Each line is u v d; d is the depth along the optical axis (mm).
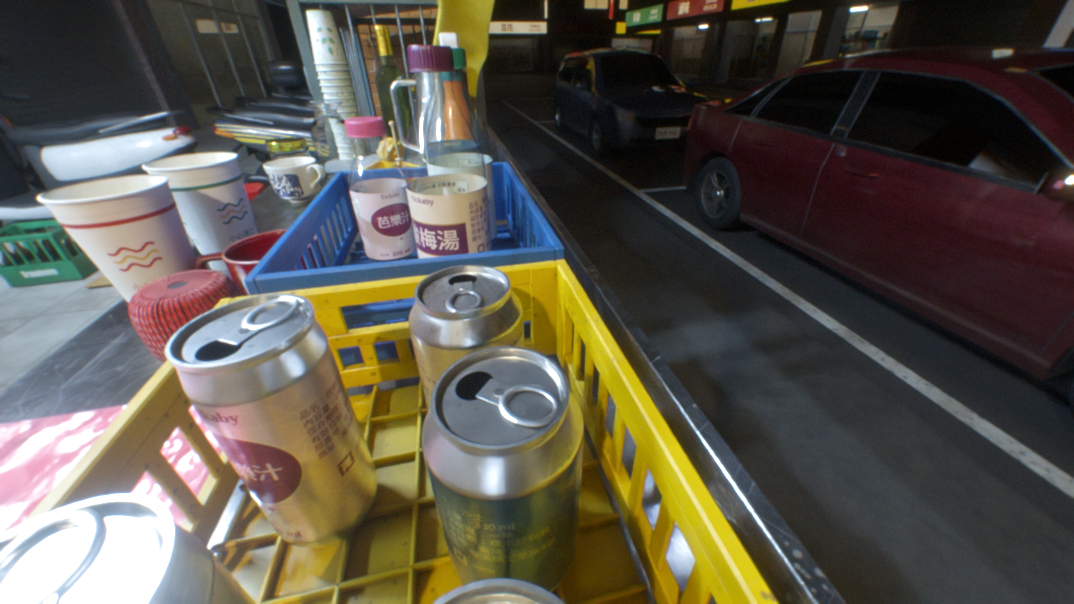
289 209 718
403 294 285
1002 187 1712
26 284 2326
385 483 251
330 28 946
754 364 1990
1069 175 1389
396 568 204
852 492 1407
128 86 6102
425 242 340
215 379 145
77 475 152
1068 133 1593
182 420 207
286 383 158
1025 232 1641
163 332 318
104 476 161
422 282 228
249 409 153
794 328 2247
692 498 143
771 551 158
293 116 2916
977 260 1804
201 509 212
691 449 210
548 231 359
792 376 1914
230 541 216
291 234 355
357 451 204
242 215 501
